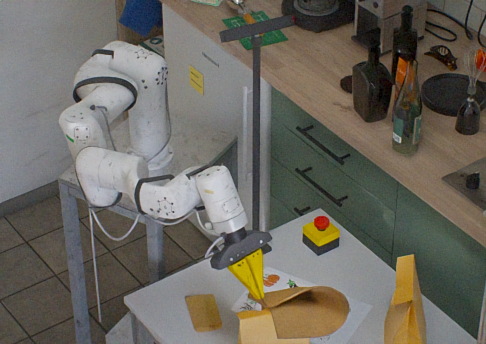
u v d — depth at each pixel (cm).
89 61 313.4
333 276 316.7
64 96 437.4
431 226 323.6
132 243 436.4
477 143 328.1
